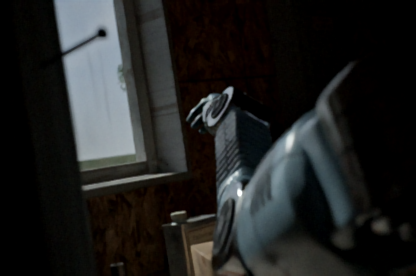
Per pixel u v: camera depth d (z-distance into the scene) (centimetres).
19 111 43.6
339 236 42.2
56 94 45.1
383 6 276.6
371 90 37.8
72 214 44.9
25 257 44.9
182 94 196.2
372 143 37.4
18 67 43.5
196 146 197.8
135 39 200.8
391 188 36.3
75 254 44.8
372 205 37.3
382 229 38.7
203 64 203.3
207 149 200.7
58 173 44.5
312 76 220.1
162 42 195.7
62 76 45.5
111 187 174.2
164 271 180.0
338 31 232.6
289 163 44.9
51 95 44.8
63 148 45.0
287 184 44.4
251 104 93.8
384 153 36.8
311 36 221.8
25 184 44.0
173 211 189.2
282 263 47.7
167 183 187.4
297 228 44.1
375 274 44.7
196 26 203.0
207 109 101.8
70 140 45.4
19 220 45.0
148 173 199.0
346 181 39.6
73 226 44.9
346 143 39.0
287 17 219.7
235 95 93.2
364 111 37.9
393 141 36.6
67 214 44.7
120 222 176.6
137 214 180.6
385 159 36.8
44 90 44.5
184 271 134.8
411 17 288.7
